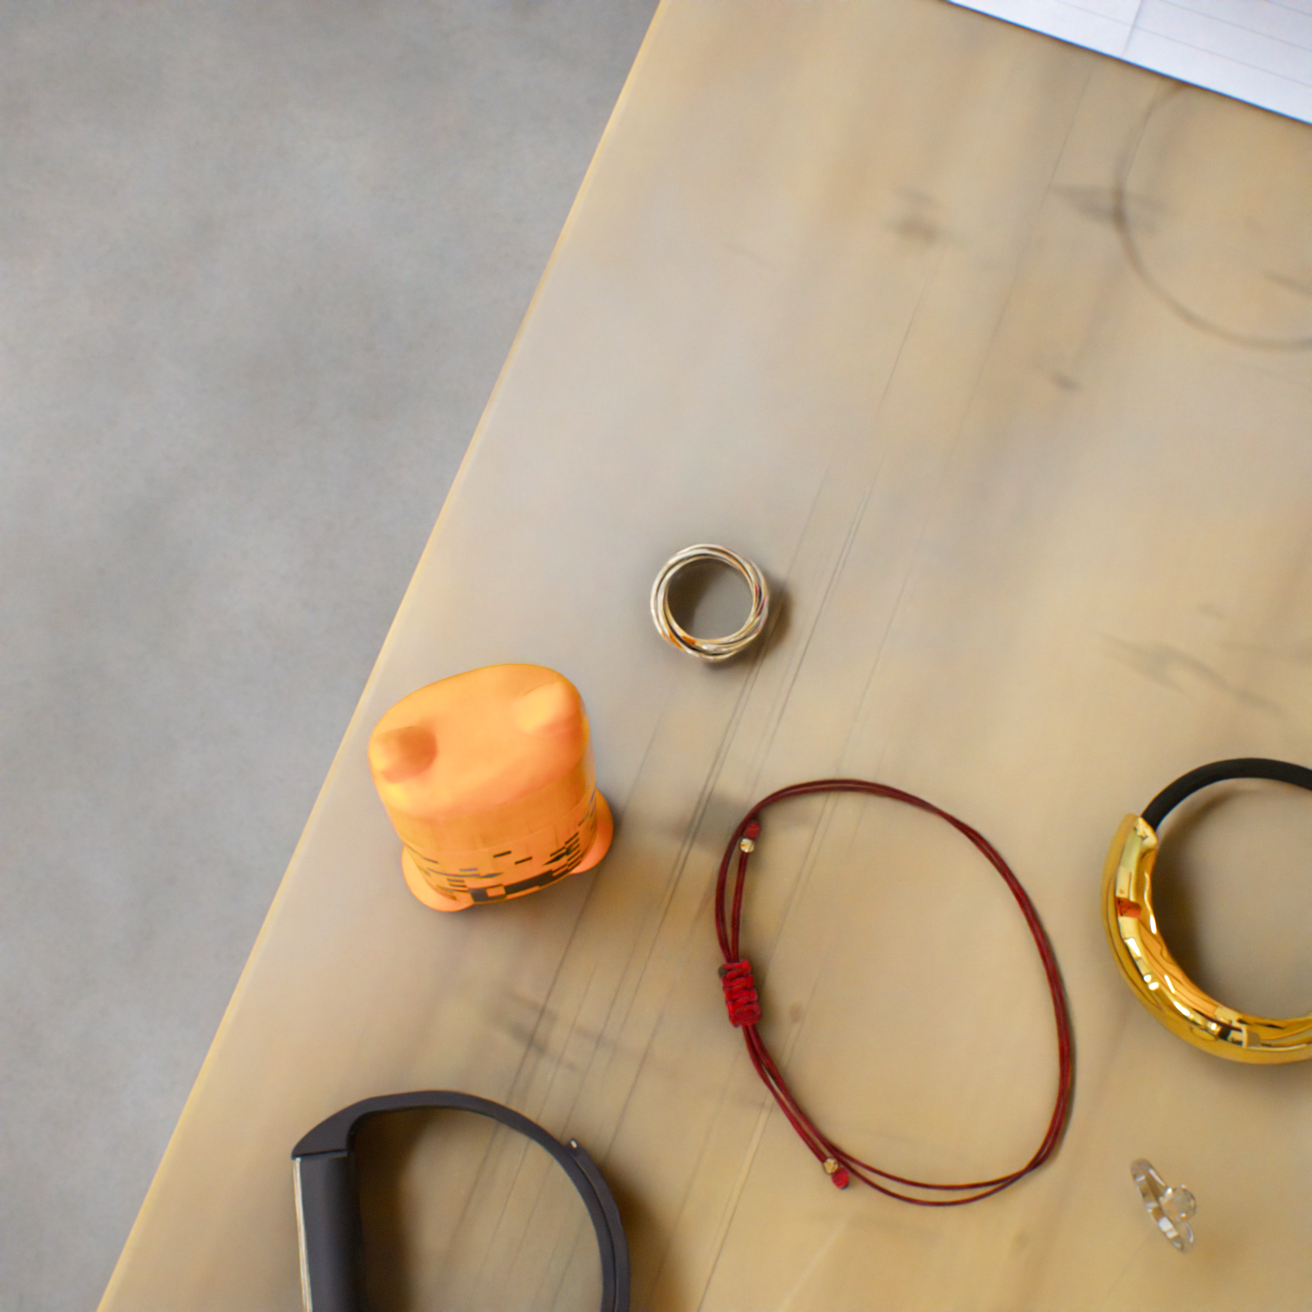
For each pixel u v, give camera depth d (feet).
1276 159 1.479
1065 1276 1.280
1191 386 1.433
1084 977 1.327
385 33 4.616
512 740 1.008
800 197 1.464
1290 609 1.393
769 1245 1.281
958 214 1.463
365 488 4.342
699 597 1.387
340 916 1.328
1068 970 1.328
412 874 1.311
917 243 1.457
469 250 4.486
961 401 1.427
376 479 4.347
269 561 4.297
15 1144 3.987
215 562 4.294
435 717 1.011
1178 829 1.353
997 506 1.408
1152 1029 1.320
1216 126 1.485
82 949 4.085
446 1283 1.272
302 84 4.580
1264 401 1.432
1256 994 1.327
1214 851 1.350
